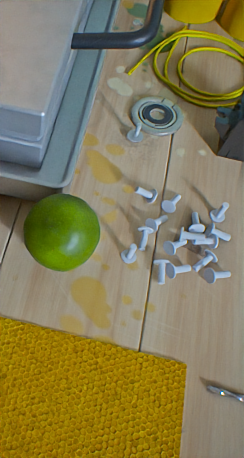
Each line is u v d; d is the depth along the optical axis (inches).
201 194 18.53
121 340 15.74
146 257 17.23
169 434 14.20
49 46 17.23
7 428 14.41
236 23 22.41
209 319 16.01
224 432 14.26
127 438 14.18
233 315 16.06
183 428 14.34
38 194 17.20
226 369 15.18
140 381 14.99
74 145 18.90
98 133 20.22
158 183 18.84
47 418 14.53
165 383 14.94
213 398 14.75
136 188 17.90
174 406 14.59
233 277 16.75
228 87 21.34
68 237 14.72
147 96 21.21
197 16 23.15
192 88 21.18
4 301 16.54
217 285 16.61
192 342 15.64
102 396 14.80
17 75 16.53
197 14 23.05
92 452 14.02
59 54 17.00
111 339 15.77
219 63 22.12
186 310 16.19
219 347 15.53
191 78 21.69
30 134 16.71
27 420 14.51
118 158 19.52
